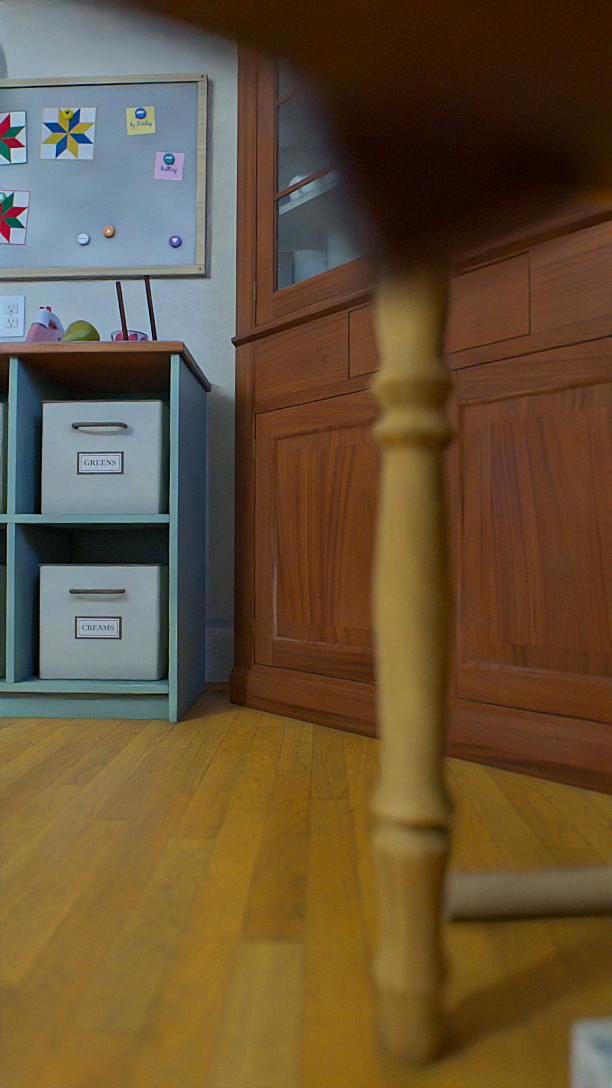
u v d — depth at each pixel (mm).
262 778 1106
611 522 1042
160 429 1538
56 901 701
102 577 1533
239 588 1679
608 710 1040
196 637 1704
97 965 590
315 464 1501
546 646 1115
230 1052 485
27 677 1562
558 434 1105
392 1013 478
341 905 698
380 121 128
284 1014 527
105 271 1873
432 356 479
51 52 1913
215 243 1890
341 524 1443
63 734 1371
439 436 472
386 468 491
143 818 932
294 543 1545
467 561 1231
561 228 146
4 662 1568
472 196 129
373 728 1352
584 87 107
